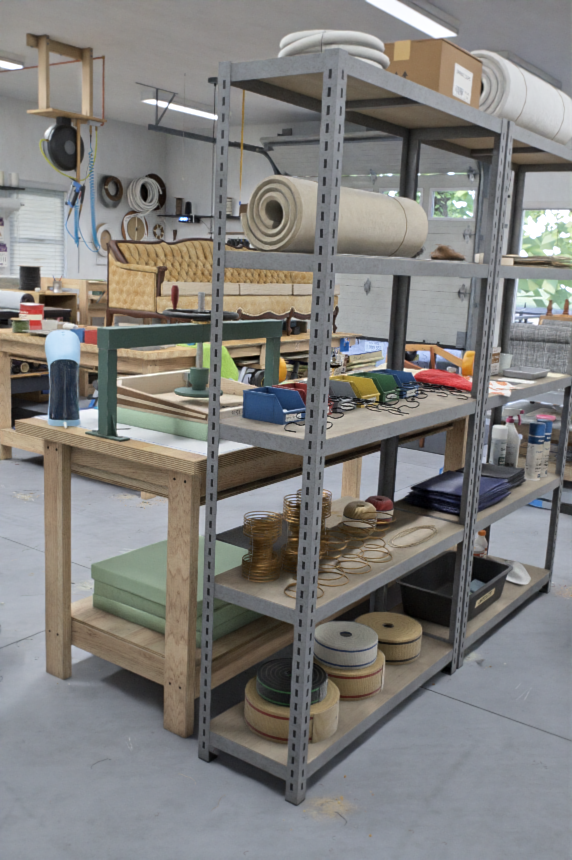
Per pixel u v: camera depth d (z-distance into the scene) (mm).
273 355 3071
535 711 2756
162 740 2491
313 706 2350
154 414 2603
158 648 2603
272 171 10376
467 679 2949
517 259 3423
